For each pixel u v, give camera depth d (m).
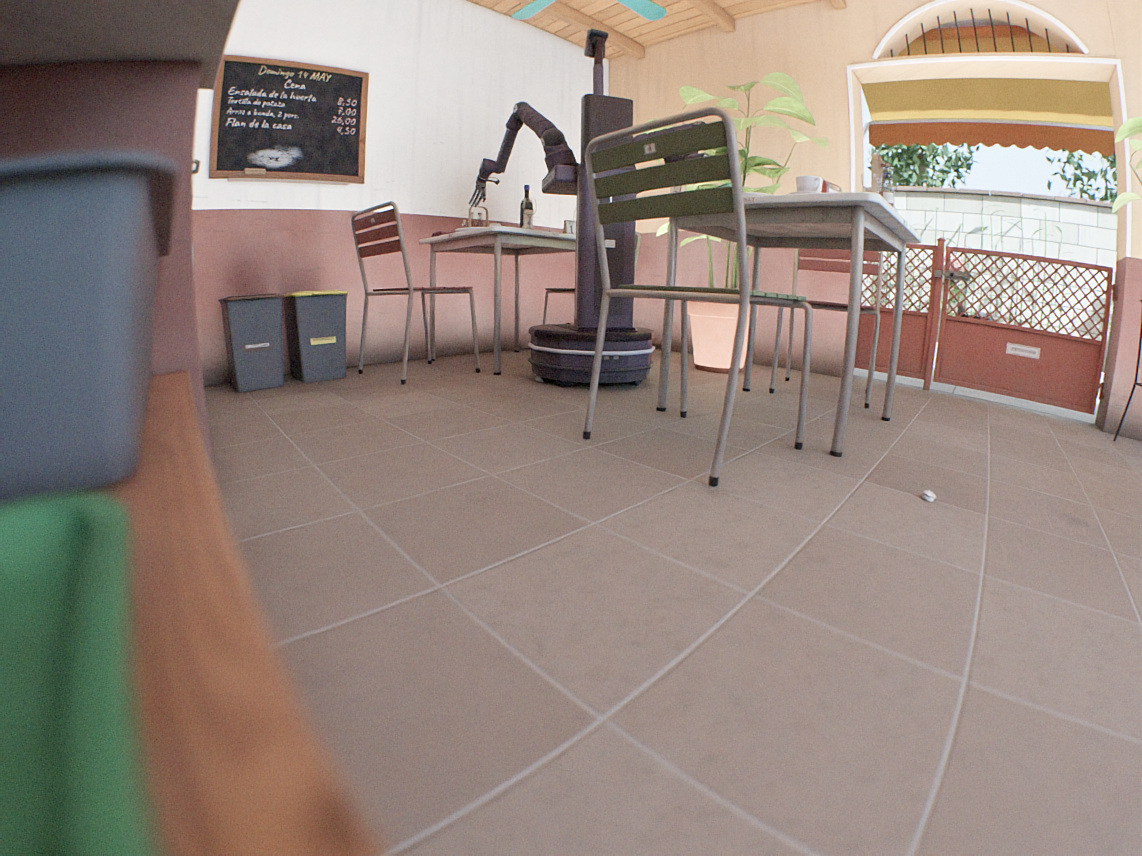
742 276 0.993
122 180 0.168
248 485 1.019
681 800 0.356
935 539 0.789
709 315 2.599
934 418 1.766
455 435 1.448
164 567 0.146
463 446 1.348
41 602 0.107
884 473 1.149
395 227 2.048
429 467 1.182
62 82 0.371
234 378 2.045
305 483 1.051
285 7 1.916
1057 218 2.890
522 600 0.671
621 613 0.642
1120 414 1.501
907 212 4.030
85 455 0.192
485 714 0.463
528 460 1.248
